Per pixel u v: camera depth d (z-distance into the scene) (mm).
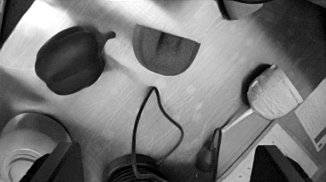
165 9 367
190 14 377
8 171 310
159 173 421
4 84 350
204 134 448
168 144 439
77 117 391
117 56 375
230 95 434
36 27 337
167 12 369
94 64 310
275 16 406
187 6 372
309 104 482
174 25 377
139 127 418
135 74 389
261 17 402
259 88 386
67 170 85
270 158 87
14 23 1076
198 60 402
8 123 354
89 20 350
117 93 392
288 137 489
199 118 436
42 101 371
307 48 440
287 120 481
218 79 420
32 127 338
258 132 474
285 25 415
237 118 429
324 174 564
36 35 340
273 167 82
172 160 452
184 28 382
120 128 411
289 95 365
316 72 462
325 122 510
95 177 431
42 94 368
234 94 436
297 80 457
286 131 484
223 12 386
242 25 399
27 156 317
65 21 343
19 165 318
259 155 96
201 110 432
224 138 460
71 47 287
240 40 407
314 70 459
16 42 336
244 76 429
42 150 326
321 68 462
